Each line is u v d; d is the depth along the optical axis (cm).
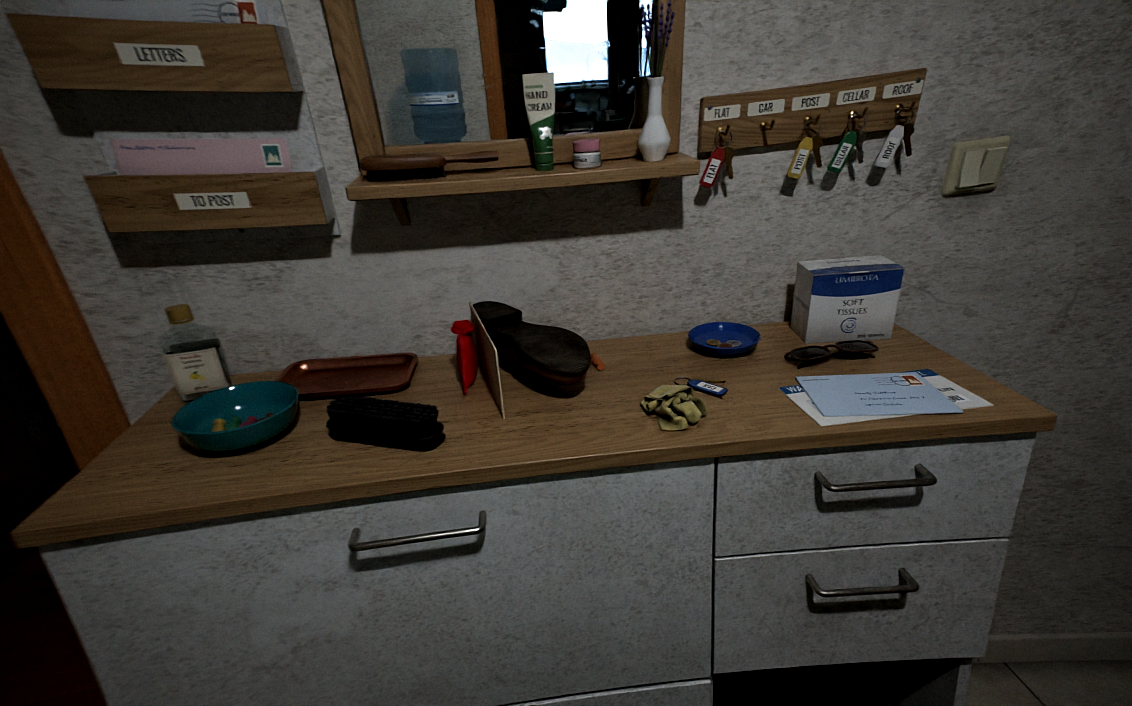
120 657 86.1
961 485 89.1
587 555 88.4
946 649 101.3
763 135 103.4
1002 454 87.5
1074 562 149.2
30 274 101.4
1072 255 119.5
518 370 99.0
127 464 86.6
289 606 86.2
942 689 111.1
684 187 107.0
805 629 97.7
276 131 97.0
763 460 84.7
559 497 83.9
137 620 84.2
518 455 81.3
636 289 113.5
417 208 103.9
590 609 92.3
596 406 91.8
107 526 77.1
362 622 88.7
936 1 100.5
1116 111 110.1
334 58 94.7
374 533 83.1
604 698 99.5
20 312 103.9
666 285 113.7
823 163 107.9
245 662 88.9
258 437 84.7
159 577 82.0
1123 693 153.4
